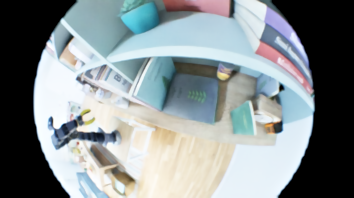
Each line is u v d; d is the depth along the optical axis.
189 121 0.418
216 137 0.362
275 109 0.177
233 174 0.563
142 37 0.139
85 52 0.192
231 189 0.413
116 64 0.199
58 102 1.031
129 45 0.142
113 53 0.156
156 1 0.169
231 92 0.405
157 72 0.312
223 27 0.100
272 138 0.246
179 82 0.437
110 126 0.769
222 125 0.371
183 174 0.851
